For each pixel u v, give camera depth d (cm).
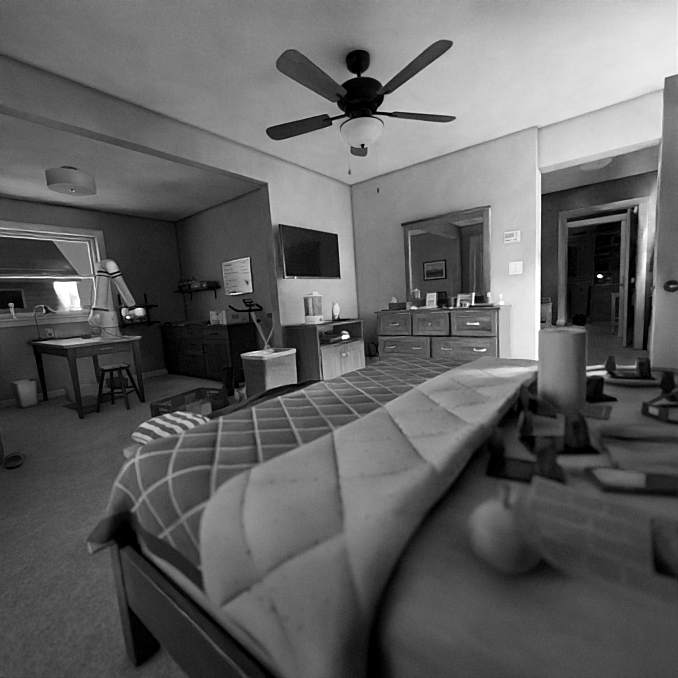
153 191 410.4
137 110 238.1
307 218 374.8
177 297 561.9
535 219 317.5
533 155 311.7
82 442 275.6
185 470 77.0
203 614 75.1
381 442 80.3
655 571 43.2
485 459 74.9
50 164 320.5
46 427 319.9
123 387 361.8
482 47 204.2
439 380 133.0
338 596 43.3
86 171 341.2
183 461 80.7
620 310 597.4
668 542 47.9
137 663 97.4
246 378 319.7
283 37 186.3
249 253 453.9
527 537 42.8
